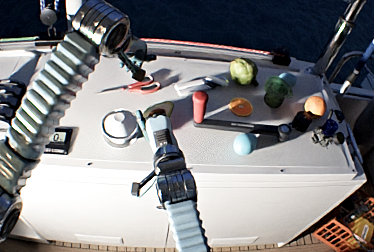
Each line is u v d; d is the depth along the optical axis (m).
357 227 1.688
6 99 0.705
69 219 0.954
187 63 1.006
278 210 1.069
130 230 1.085
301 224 1.269
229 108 0.931
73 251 1.257
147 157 0.756
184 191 0.512
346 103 1.573
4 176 0.315
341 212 1.718
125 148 0.752
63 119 0.745
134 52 0.495
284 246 1.596
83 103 0.796
